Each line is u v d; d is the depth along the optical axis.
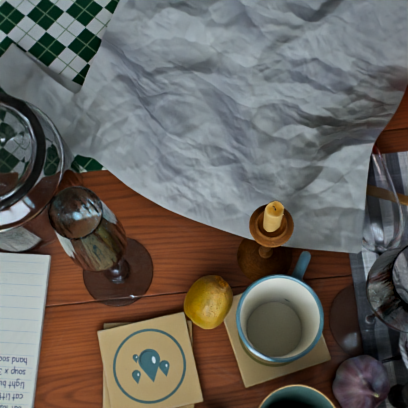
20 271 0.817
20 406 0.778
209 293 0.763
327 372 0.786
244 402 0.780
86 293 0.816
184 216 0.837
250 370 0.784
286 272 0.815
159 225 0.835
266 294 0.763
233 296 0.806
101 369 0.794
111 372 0.783
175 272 0.820
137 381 0.779
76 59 0.890
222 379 0.787
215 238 0.829
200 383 0.787
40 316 0.803
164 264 0.822
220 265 0.820
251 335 0.788
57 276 0.822
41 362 0.797
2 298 0.809
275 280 0.721
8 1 0.914
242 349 0.790
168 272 0.820
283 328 0.789
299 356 0.692
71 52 0.892
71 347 0.801
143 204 0.842
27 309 0.805
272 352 0.783
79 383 0.790
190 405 0.776
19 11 0.909
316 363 0.784
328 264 0.817
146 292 0.815
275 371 0.783
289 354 0.749
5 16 0.908
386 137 0.855
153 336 0.792
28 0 0.913
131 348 0.789
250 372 0.784
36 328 0.799
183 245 0.828
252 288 0.712
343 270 0.815
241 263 0.816
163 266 0.822
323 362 0.786
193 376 0.779
